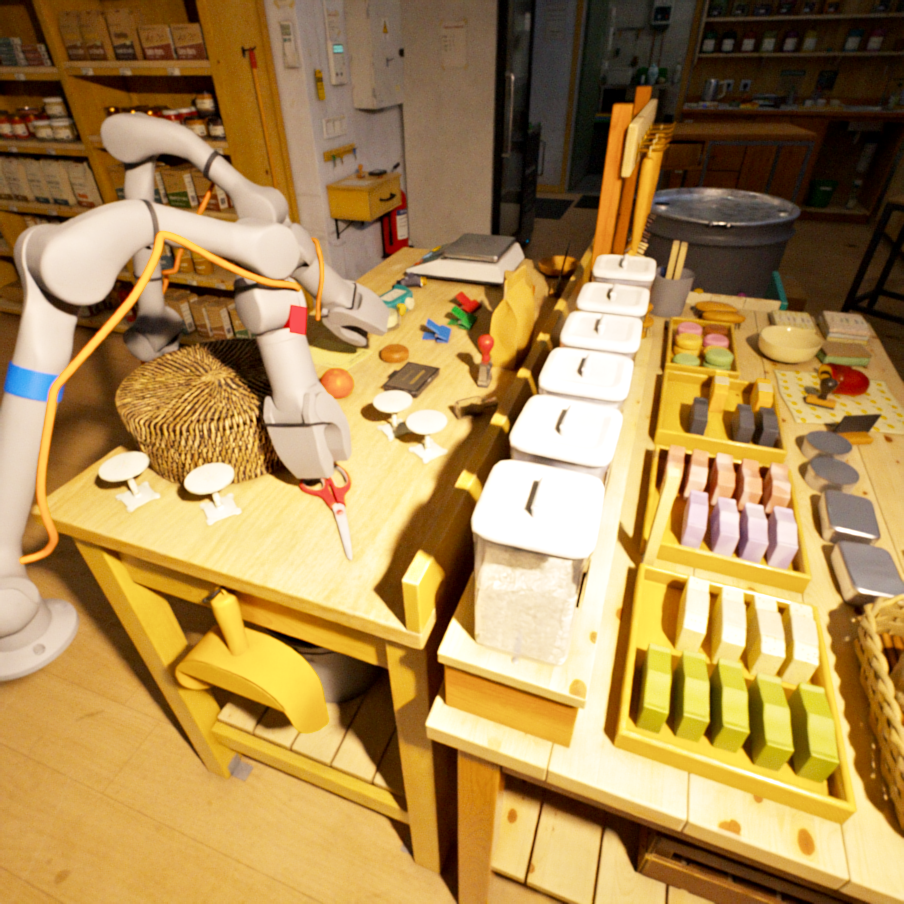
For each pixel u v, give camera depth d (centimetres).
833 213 523.2
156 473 91.3
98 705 151.7
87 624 173.0
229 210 267.5
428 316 141.5
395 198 306.6
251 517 82.5
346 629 78.7
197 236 61.8
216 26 219.3
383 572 73.6
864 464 106.6
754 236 216.2
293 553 76.6
